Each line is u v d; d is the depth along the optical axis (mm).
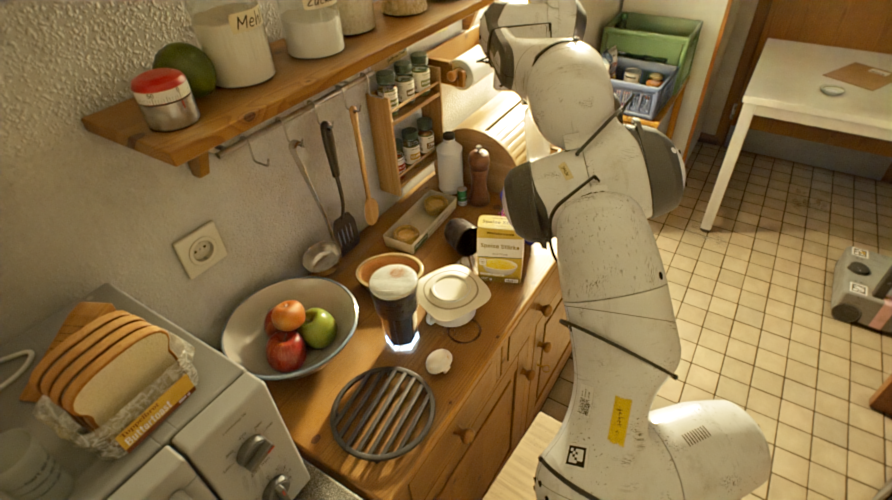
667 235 2553
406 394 871
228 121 626
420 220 1285
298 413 869
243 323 961
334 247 1099
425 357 952
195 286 895
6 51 568
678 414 526
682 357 1971
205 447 521
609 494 469
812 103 2018
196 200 842
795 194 2792
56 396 447
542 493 499
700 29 2391
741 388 1854
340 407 875
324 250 1109
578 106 571
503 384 1198
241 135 835
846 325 2063
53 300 698
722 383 1873
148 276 811
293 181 1018
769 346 1996
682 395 1840
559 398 1850
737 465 490
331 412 848
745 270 2336
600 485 471
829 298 2183
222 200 886
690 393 1845
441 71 1248
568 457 492
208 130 608
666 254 2442
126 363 480
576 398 521
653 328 483
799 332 2045
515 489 847
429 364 902
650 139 564
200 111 652
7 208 617
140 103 587
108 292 687
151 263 808
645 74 2363
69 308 666
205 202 858
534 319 1232
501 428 1336
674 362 490
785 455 1652
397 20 936
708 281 2290
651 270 490
